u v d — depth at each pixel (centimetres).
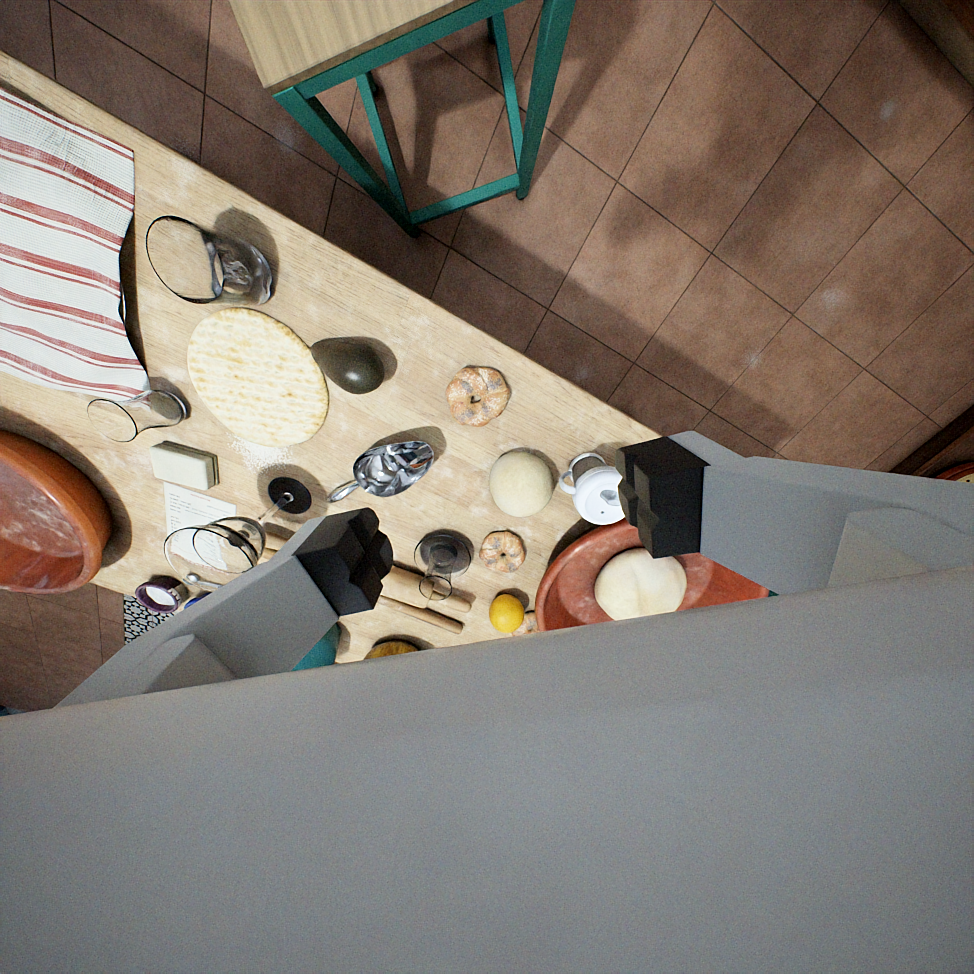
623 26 84.4
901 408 128.2
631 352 121.2
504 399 45.2
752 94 89.4
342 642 74.8
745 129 92.7
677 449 5.6
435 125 94.0
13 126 33.1
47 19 86.5
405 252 108.5
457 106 92.1
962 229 101.8
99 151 35.7
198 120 94.8
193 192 37.3
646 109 91.3
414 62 88.4
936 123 91.1
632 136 94.0
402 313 42.6
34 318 40.6
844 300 111.6
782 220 102.0
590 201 101.0
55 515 58.1
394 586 58.7
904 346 117.8
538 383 46.3
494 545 57.2
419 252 108.4
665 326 116.8
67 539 60.7
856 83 88.0
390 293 41.5
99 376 45.4
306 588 6.1
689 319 115.6
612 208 101.7
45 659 223.0
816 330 116.2
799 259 106.5
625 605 55.7
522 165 79.6
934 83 87.6
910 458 136.3
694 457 5.2
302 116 43.8
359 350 40.3
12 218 35.5
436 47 87.0
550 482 48.2
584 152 95.8
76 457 53.9
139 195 37.5
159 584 63.5
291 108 42.0
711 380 125.1
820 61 86.3
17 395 49.2
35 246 37.2
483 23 84.8
